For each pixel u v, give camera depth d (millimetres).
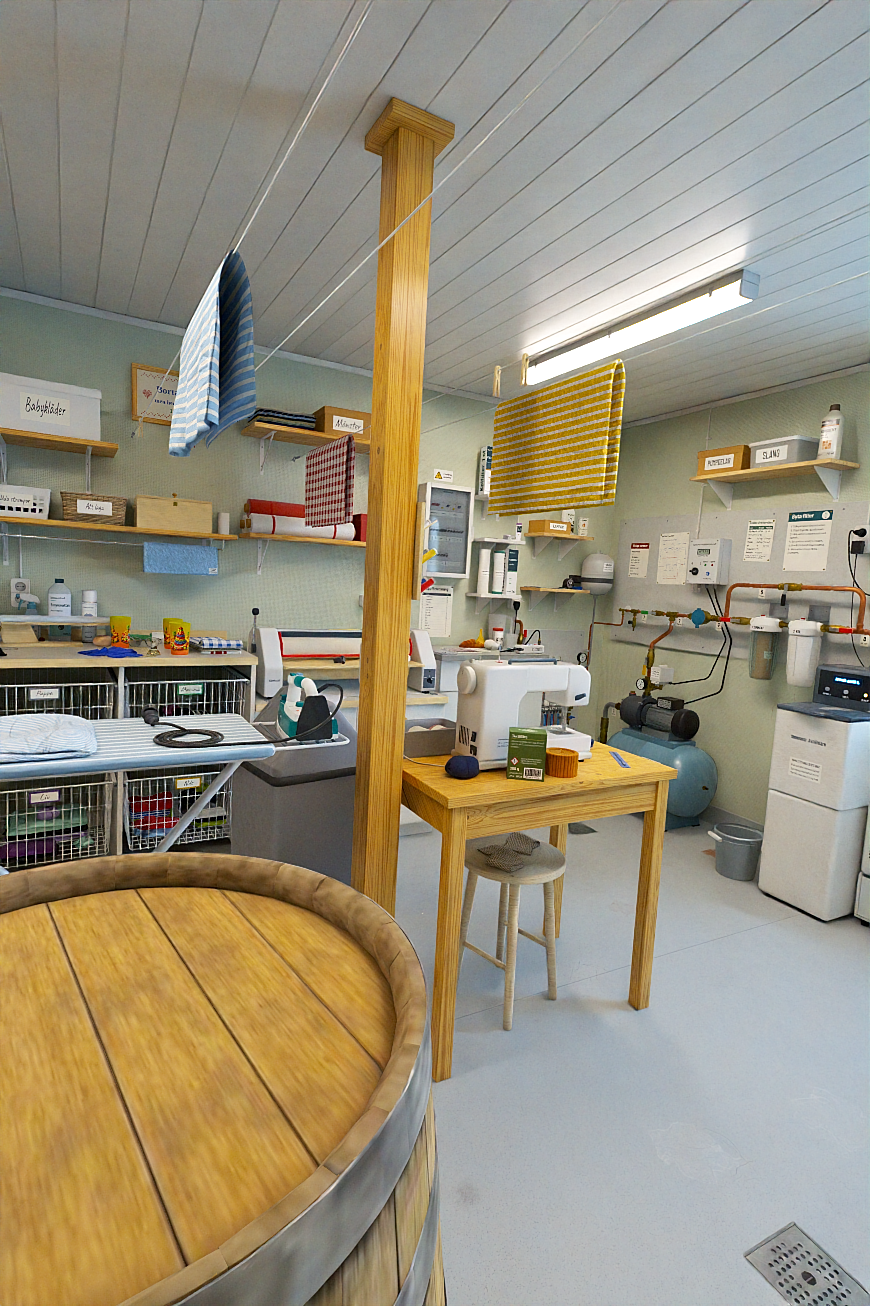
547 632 4181
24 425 2548
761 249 2058
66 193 1972
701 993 2130
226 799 3167
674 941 2432
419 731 1911
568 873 2946
